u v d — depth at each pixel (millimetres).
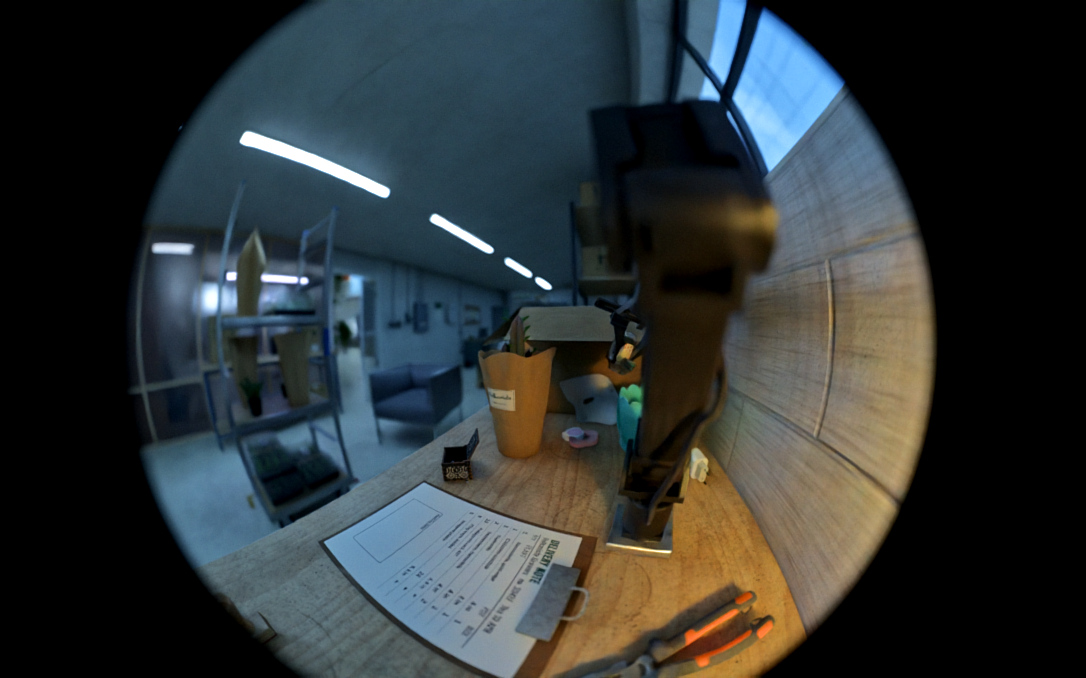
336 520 219
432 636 93
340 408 2564
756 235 66
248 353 769
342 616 76
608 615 125
